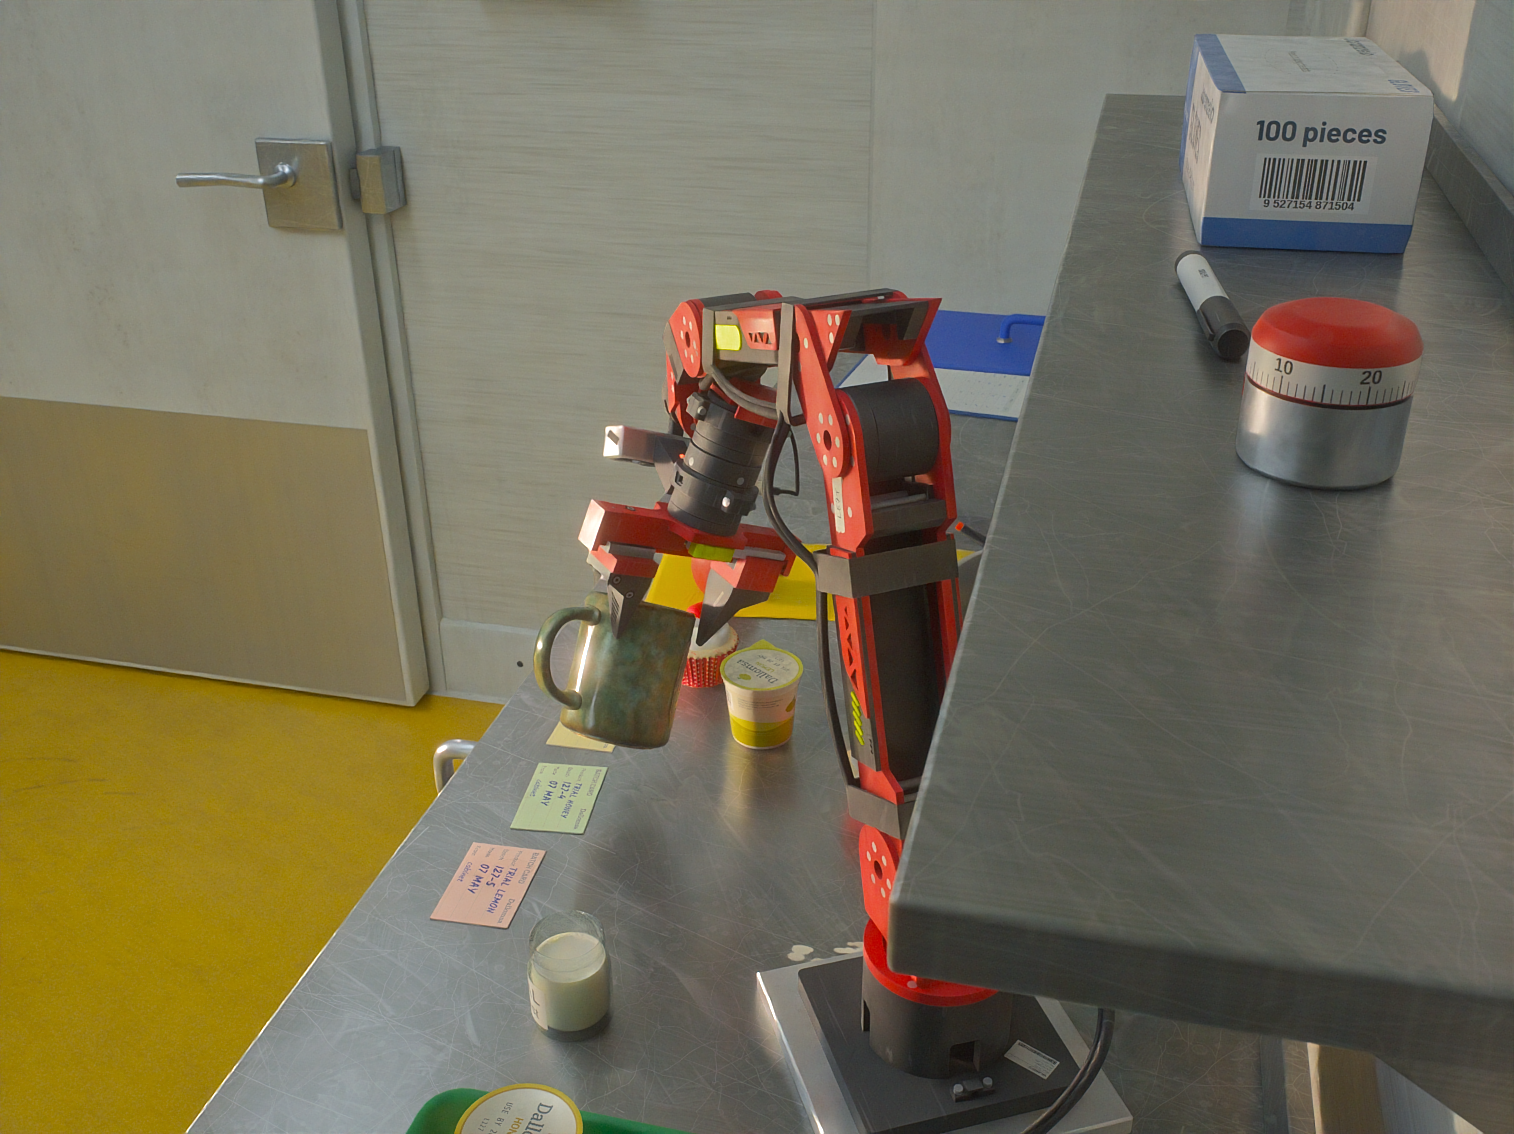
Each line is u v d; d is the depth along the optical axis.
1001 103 2.229
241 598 2.925
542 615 2.889
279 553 2.848
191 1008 2.229
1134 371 0.677
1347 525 0.530
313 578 2.855
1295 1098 0.821
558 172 2.461
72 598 3.044
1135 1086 0.920
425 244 2.585
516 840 1.148
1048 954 0.348
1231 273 0.815
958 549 1.579
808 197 2.372
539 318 2.594
